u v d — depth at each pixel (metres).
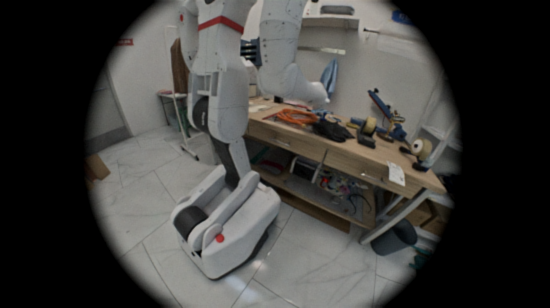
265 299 0.504
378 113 0.901
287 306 0.477
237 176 0.628
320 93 0.463
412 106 0.719
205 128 0.389
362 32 0.684
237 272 0.616
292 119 0.734
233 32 0.297
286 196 1.153
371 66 0.773
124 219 0.696
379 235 0.712
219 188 0.704
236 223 0.564
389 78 0.738
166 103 2.104
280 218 0.976
